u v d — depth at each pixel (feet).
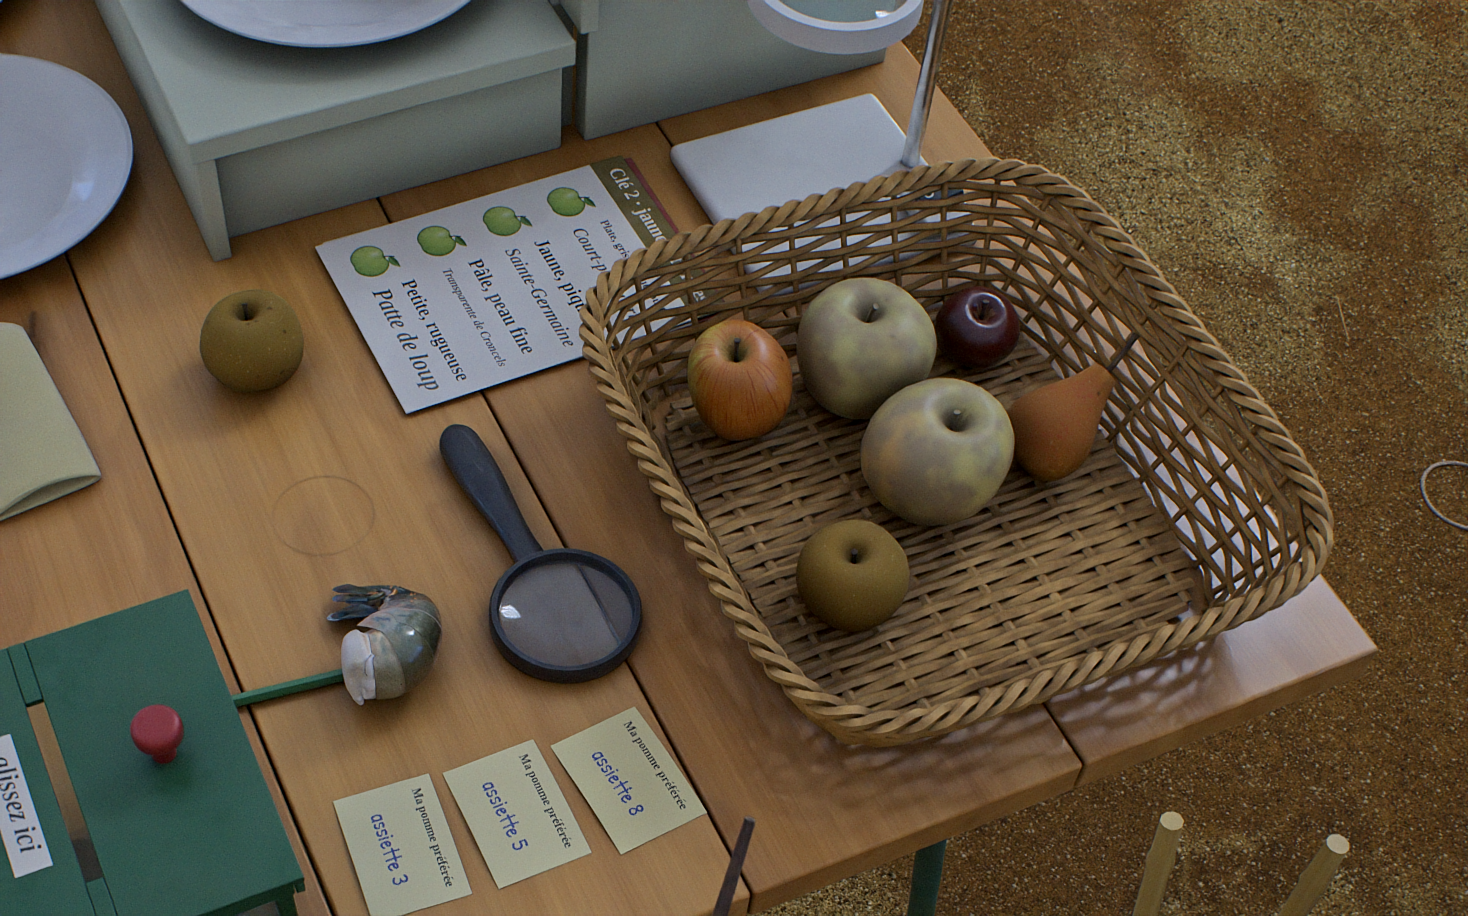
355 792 3.252
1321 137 8.010
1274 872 6.105
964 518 3.483
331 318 3.829
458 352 3.773
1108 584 3.525
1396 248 7.666
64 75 4.103
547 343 3.795
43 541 3.509
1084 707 3.399
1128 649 3.139
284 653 3.397
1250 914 6.021
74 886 2.574
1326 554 3.259
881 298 3.568
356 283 3.864
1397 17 8.477
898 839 3.251
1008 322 3.698
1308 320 7.425
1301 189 7.829
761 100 4.229
